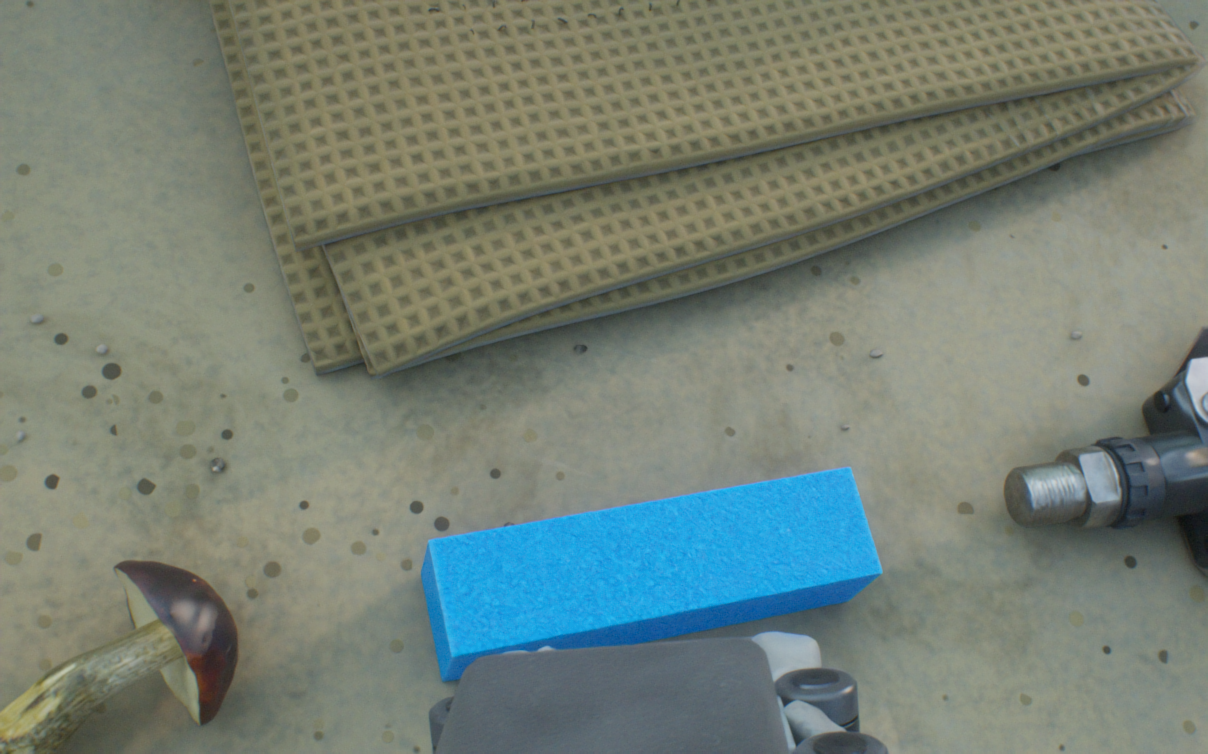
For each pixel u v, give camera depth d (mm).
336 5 355
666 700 137
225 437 333
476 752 129
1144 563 361
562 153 351
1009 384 374
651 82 364
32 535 316
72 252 344
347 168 338
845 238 369
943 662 342
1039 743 338
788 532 320
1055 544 359
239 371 339
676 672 144
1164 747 343
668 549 314
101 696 287
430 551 305
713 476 350
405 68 352
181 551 321
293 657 316
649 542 314
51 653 307
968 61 383
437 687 319
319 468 334
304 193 334
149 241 348
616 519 314
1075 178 404
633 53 367
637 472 347
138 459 327
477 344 343
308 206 333
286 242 348
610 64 364
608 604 307
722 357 363
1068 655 348
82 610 312
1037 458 367
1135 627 354
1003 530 358
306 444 335
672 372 359
